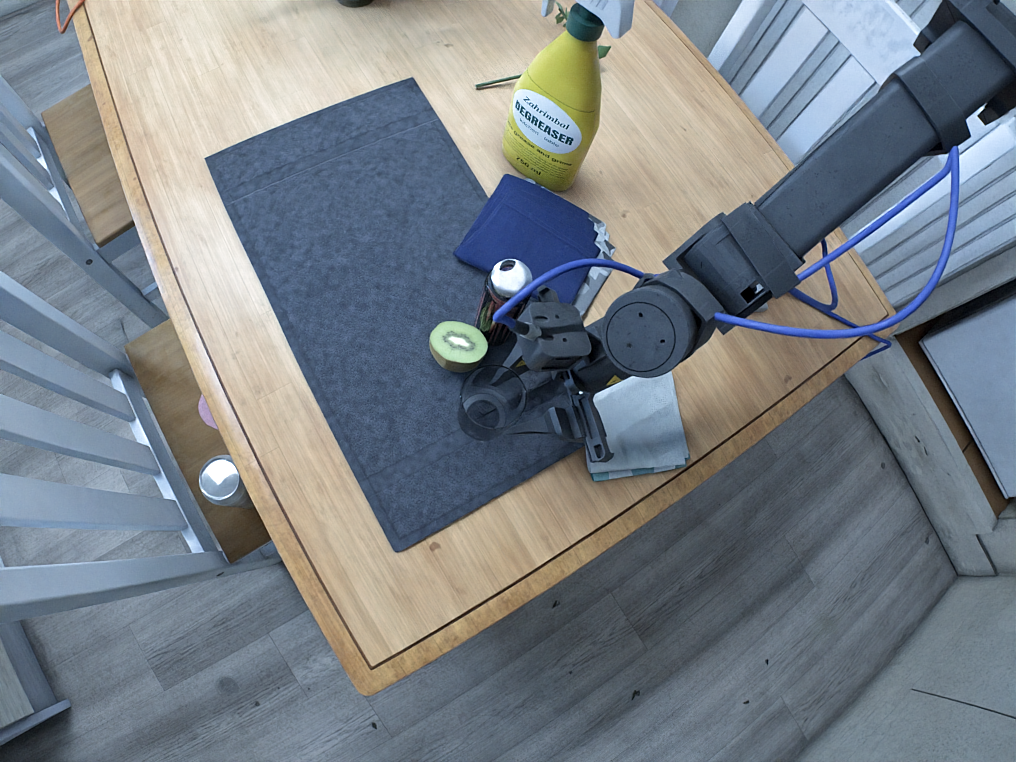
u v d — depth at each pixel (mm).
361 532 528
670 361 362
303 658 1140
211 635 1122
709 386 620
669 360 363
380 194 624
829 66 1010
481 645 1202
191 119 624
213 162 607
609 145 693
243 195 601
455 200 634
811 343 657
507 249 606
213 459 662
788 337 654
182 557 644
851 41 611
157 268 573
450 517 540
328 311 578
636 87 730
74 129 916
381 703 1137
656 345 365
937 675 1118
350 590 512
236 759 1052
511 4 745
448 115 672
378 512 531
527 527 551
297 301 576
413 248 611
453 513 541
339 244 600
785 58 714
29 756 967
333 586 510
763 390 629
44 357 583
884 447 1483
